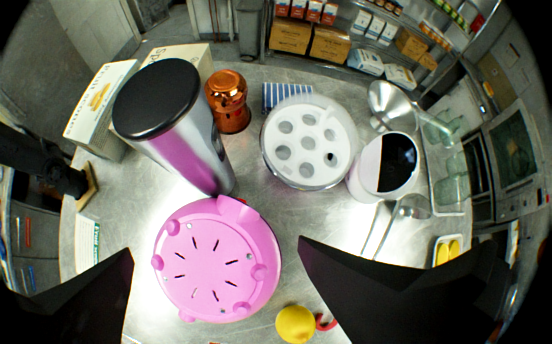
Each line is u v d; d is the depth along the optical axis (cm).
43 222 48.7
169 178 29.3
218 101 24.4
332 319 22.9
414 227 29.0
